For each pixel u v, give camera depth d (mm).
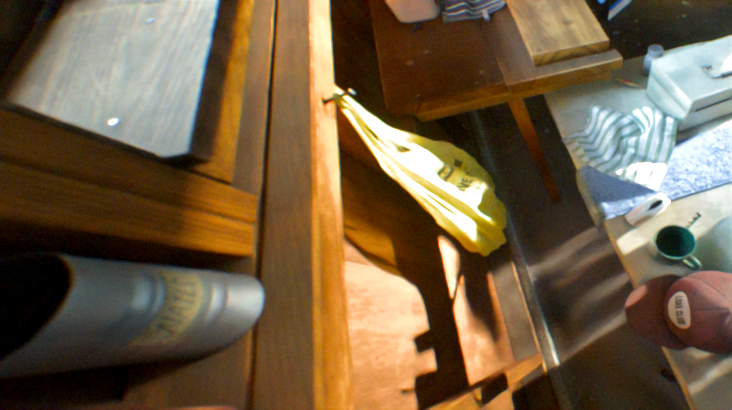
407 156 547
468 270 1071
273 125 367
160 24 327
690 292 592
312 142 356
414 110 736
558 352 1258
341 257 324
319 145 361
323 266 297
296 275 286
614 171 769
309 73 406
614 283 1382
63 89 285
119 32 322
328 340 270
